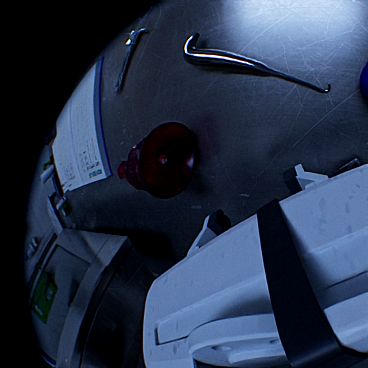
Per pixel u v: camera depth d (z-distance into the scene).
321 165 0.197
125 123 0.112
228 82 0.120
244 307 0.065
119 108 0.088
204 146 0.172
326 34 0.088
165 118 0.132
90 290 0.105
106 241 0.166
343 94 0.138
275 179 0.210
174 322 0.074
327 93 0.138
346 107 0.148
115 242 0.168
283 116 0.156
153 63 0.065
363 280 0.053
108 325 0.126
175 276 0.089
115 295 0.152
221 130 0.161
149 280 0.240
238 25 0.067
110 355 0.113
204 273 0.080
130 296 0.187
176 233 0.276
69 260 0.189
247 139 0.172
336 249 0.066
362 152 0.183
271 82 0.127
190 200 0.227
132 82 0.069
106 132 0.103
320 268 0.064
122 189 0.193
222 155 0.184
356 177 0.080
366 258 0.061
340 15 0.069
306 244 0.068
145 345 0.069
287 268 0.055
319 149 0.183
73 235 0.149
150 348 0.066
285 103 0.145
